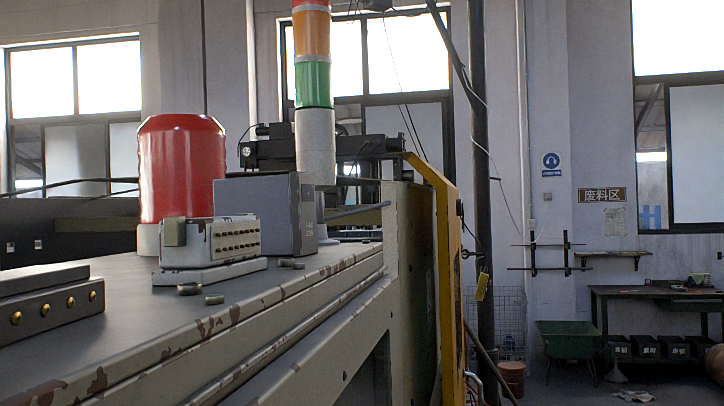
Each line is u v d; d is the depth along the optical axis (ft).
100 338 0.857
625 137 20.649
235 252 1.553
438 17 11.713
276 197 2.156
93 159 25.225
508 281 21.422
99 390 0.720
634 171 20.591
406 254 4.748
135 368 0.793
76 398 0.677
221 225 1.486
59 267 1.019
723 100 20.460
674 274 20.340
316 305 1.666
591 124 20.868
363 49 22.910
